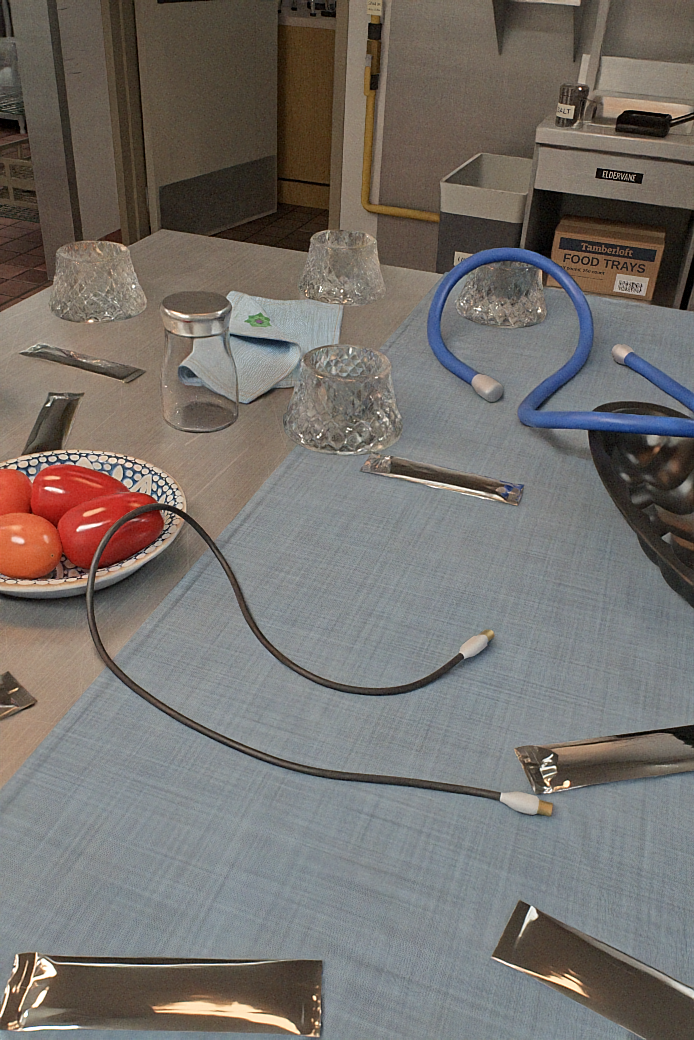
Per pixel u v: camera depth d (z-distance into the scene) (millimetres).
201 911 473
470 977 450
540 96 3137
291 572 719
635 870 506
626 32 2956
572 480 860
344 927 469
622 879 501
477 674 632
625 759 567
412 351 1096
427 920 475
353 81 3324
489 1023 432
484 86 3181
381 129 3377
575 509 817
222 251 1382
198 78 3980
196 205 4237
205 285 1255
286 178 4903
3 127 6231
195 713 588
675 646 667
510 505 817
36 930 460
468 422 948
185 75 3908
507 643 661
